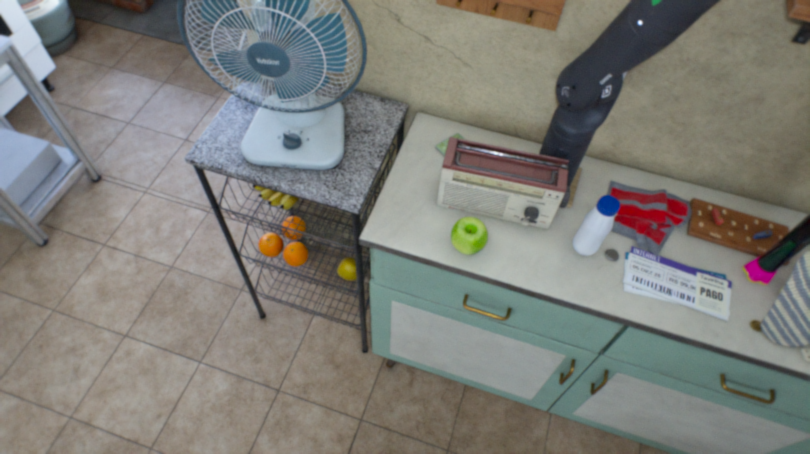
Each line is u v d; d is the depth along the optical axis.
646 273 1.120
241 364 1.860
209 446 1.708
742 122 1.109
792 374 1.032
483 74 1.222
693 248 1.165
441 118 1.358
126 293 1.994
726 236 1.169
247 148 1.209
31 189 2.041
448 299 1.260
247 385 1.820
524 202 1.119
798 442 1.268
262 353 1.885
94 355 1.859
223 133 1.275
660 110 1.149
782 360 1.029
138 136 2.429
